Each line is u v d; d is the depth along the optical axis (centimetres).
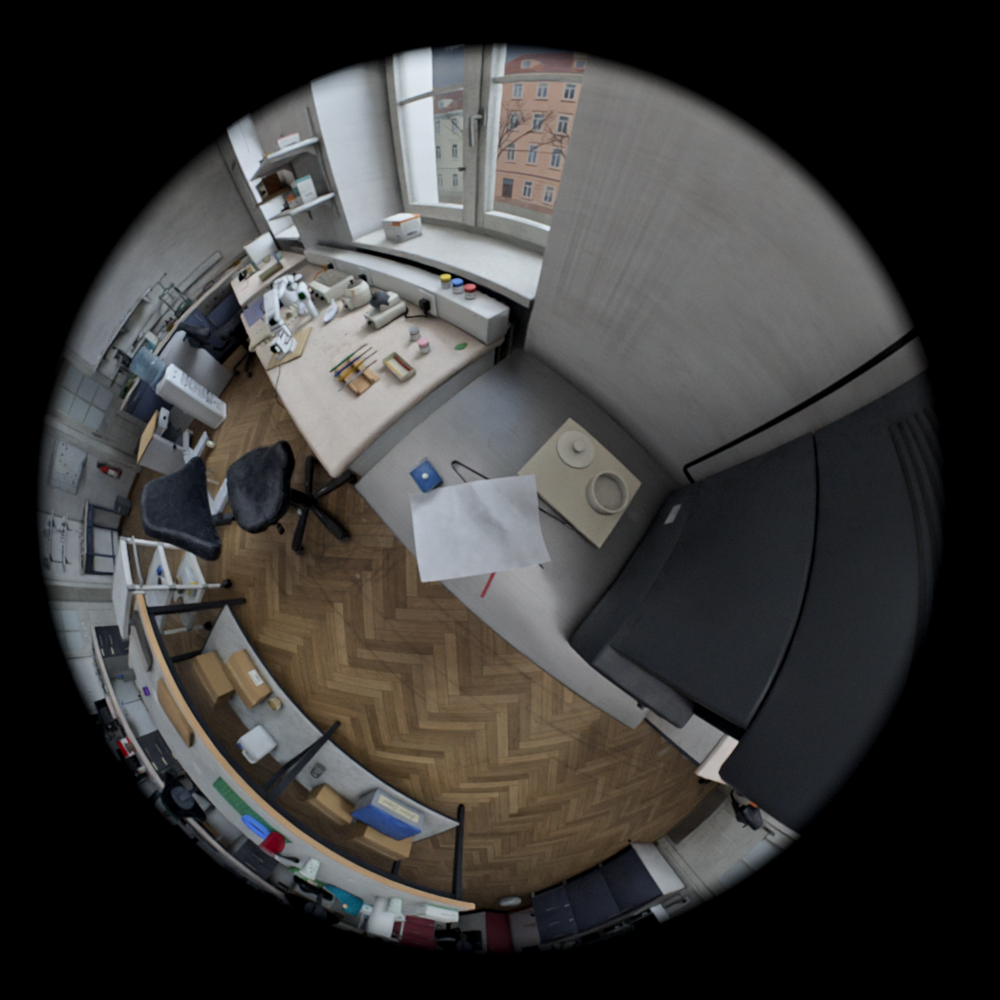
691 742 49.9
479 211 49.7
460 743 101.0
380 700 105.0
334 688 103.5
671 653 22.1
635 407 55.0
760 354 20.8
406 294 63.7
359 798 64.0
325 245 73.1
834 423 11.2
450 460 56.2
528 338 63.0
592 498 49.8
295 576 118.2
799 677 5.9
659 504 57.0
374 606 119.0
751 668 11.1
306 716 81.8
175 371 71.4
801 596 10.3
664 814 70.1
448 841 68.0
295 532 113.6
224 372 137.9
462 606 122.5
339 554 124.0
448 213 55.1
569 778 94.1
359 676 107.7
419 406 65.1
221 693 60.1
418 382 58.7
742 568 20.5
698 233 13.8
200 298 76.7
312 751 63.1
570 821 78.7
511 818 81.1
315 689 101.4
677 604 27.8
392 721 101.8
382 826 48.6
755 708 7.8
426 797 84.8
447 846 65.2
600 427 60.9
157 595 52.2
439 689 110.1
